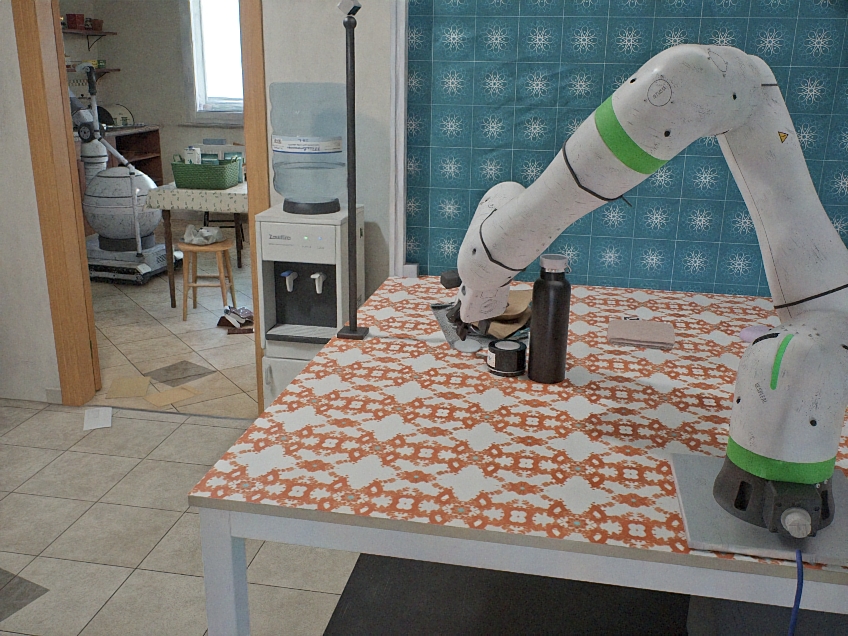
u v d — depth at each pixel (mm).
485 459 1256
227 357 4248
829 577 994
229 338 4539
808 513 1005
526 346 1603
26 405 3623
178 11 7387
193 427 3433
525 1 2074
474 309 1606
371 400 1469
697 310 2046
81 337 3584
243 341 4494
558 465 1241
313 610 2301
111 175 5494
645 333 1799
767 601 1030
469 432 1348
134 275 5541
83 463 3113
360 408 1434
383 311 1995
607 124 1112
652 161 1114
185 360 4196
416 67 2174
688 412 1440
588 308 2048
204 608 2302
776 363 1011
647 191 2155
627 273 2229
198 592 2371
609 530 1070
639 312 2021
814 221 1157
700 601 1751
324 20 2952
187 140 7652
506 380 1572
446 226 2287
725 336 1851
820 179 2066
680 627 1899
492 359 1592
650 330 1818
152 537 2639
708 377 1604
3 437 3315
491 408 1443
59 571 2457
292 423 1370
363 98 3010
